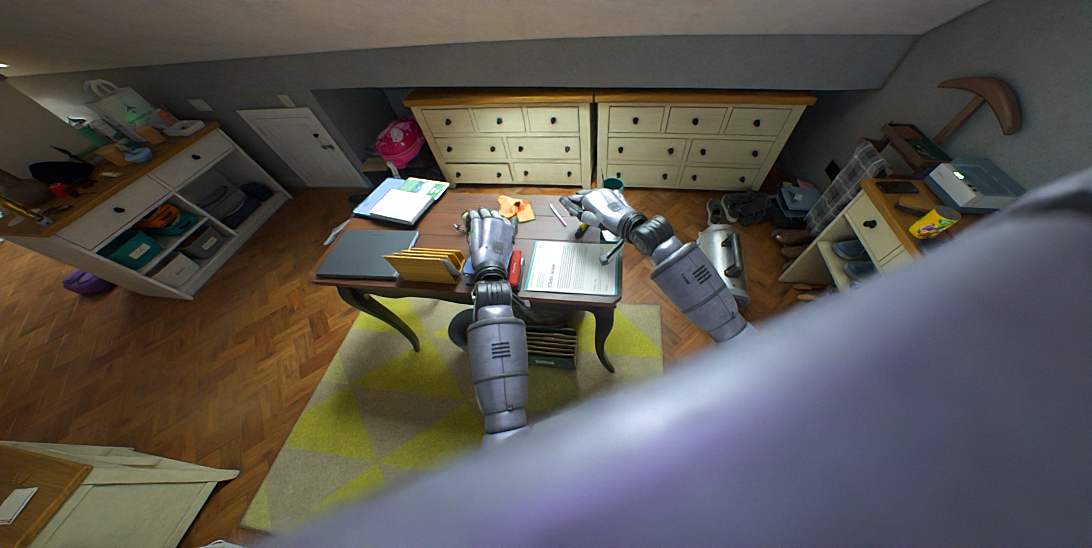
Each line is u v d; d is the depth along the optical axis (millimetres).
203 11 1320
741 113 1787
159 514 1116
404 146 2186
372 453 1395
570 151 2162
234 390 1624
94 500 957
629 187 2449
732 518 50
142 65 1923
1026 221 95
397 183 1253
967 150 1161
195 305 2006
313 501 1290
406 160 2270
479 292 675
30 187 1533
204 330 1877
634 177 2287
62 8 1276
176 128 2023
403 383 1591
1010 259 80
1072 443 52
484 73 1773
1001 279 76
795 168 2315
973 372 61
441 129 2123
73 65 1909
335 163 2483
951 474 51
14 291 2210
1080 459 51
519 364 620
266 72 1893
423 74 1813
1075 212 129
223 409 1563
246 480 1356
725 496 52
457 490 60
